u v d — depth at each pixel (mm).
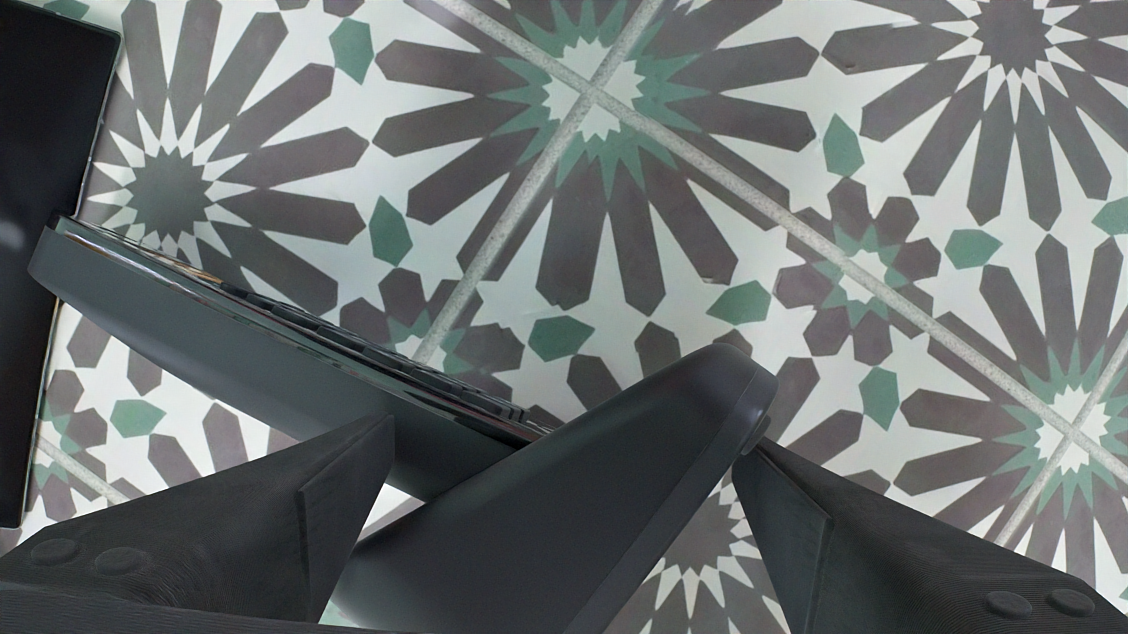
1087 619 63
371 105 207
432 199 210
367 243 211
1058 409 220
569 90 208
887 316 216
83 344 211
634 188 211
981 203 213
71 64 193
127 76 204
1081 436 221
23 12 183
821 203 212
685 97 209
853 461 220
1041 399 220
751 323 215
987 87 210
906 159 212
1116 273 217
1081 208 214
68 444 214
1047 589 69
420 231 211
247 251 210
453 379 181
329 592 105
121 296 160
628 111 209
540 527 118
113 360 212
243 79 205
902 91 210
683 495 116
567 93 208
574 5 205
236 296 159
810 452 220
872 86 209
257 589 80
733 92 209
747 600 224
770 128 210
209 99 205
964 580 71
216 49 204
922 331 217
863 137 211
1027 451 221
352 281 212
